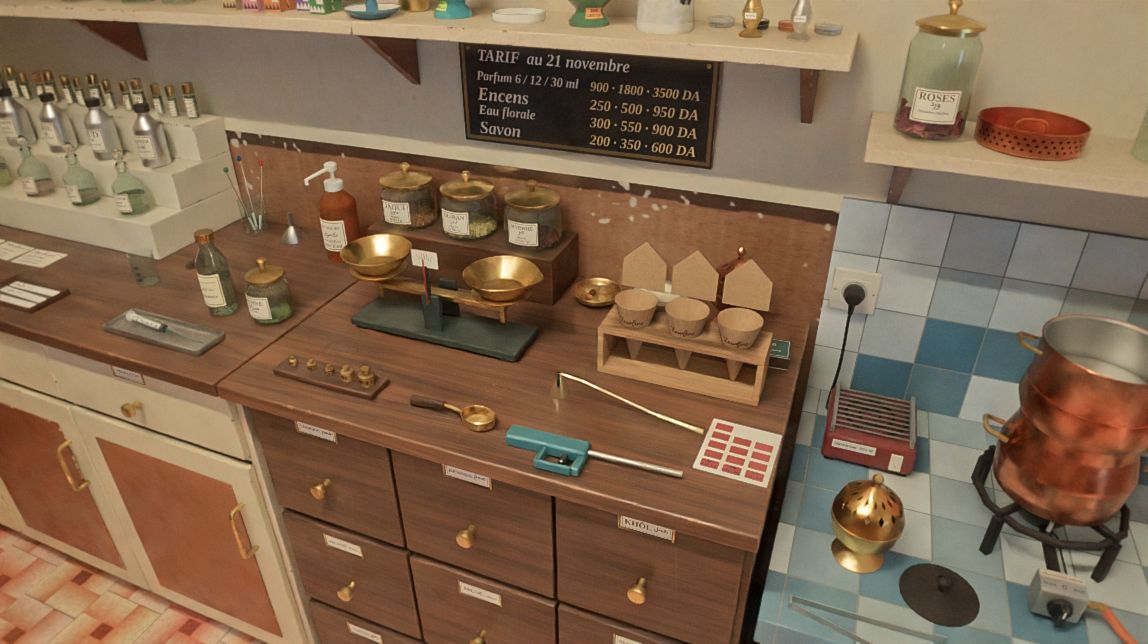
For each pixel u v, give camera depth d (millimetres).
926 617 979
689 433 1092
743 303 1163
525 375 1222
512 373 1227
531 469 1025
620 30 1116
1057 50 1038
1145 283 1127
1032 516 1068
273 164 1705
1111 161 959
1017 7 1032
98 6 1436
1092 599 1001
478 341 1272
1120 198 1096
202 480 1409
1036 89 1071
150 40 1667
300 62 1540
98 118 1636
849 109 1184
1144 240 1099
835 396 1310
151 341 1297
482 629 1295
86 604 1866
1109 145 1021
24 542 2044
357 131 1571
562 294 1458
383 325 1322
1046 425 965
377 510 1240
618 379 1212
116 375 1354
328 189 1522
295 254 1625
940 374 1328
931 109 995
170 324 1358
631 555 1056
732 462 1035
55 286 1471
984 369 1293
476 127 1439
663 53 1045
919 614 983
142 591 1905
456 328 1310
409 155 1550
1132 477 965
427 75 1443
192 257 1614
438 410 1140
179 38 1632
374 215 1664
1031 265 1180
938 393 1347
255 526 1424
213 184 1703
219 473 1380
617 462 1024
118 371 1344
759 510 956
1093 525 994
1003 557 1070
